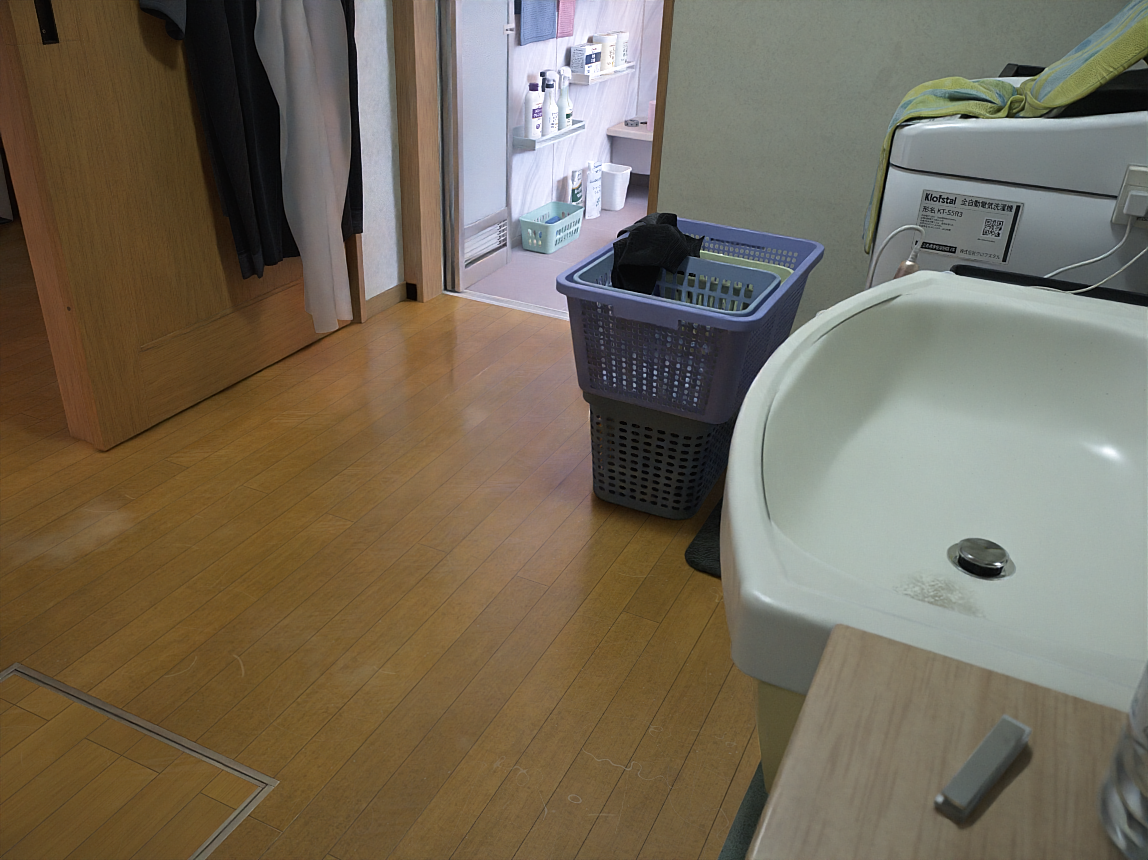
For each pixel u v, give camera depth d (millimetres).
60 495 2106
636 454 2122
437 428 2439
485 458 2319
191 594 1832
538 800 1447
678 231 2171
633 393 1944
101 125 2059
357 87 2612
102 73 2033
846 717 506
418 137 2938
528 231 3732
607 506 2157
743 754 1542
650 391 1923
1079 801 466
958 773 465
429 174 3037
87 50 1991
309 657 1695
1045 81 1605
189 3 2115
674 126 2598
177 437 2345
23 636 1714
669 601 1872
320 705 1597
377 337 2922
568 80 3646
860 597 640
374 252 3002
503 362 2803
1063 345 1116
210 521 2043
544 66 3606
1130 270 1488
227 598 1825
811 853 433
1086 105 1808
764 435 839
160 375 2355
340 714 1581
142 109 2141
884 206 1623
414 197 3030
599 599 1868
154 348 2319
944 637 597
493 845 1376
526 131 3484
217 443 2328
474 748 1529
